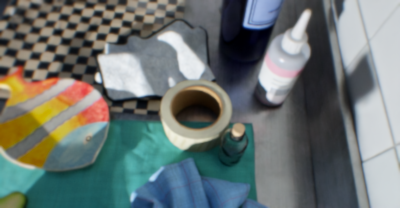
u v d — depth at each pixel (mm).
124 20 482
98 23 475
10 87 382
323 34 393
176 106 389
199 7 517
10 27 448
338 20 378
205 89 377
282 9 536
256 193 370
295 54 333
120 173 363
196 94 393
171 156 380
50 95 393
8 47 431
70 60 435
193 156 384
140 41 442
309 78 436
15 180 347
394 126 248
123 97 408
